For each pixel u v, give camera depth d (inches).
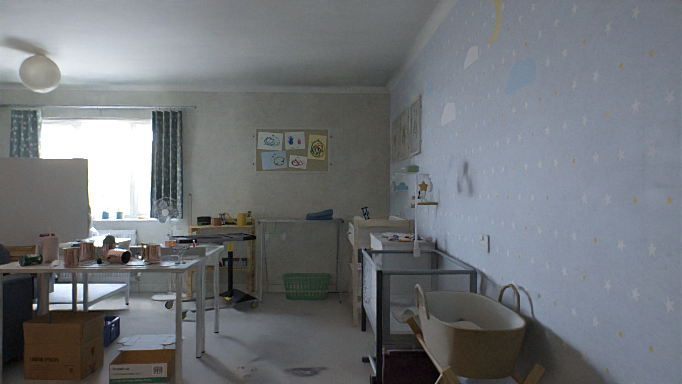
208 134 237.13
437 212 144.17
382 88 239.36
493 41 98.28
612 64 58.40
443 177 137.37
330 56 185.33
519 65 85.48
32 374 125.73
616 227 57.51
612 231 58.29
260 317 188.63
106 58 189.12
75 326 124.70
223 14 141.72
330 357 143.32
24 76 178.00
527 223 82.02
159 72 211.13
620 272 56.72
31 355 125.74
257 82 229.87
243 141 237.79
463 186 118.36
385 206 240.46
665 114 49.44
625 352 55.75
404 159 200.00
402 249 142.94
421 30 154.96
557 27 71.92
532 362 79.93
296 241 238.68
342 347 152.57
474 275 104.53
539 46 77.77
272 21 147.42
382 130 240.50
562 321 70.16
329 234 239.33
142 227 235.73
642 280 52.87
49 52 181.17
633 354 54.34
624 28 56.13
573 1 67.41
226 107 237.51
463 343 72.50
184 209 236.55
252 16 143.26
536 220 78.64
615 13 57.84
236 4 134.11
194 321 182.52
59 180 170.98
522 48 84.27
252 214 237.87
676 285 47.85
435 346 80.27
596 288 61.61
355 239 175.61
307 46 172.67
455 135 125.44
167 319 185.25
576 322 66.35
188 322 181.10
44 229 170.79
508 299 90.11
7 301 130.28
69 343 125.26
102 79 224.71
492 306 91.19
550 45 74.07
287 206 238.55
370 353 146.99
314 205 239.08
